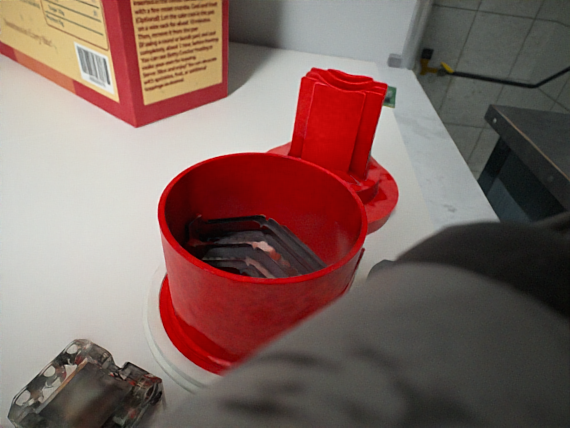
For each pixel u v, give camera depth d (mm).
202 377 167
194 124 377
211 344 169
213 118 393
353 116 242
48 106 372
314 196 214
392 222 287
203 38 373
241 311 147
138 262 227
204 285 144
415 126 444
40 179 279
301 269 181
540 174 403
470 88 1399
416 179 342
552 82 1243
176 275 156
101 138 335
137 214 261
